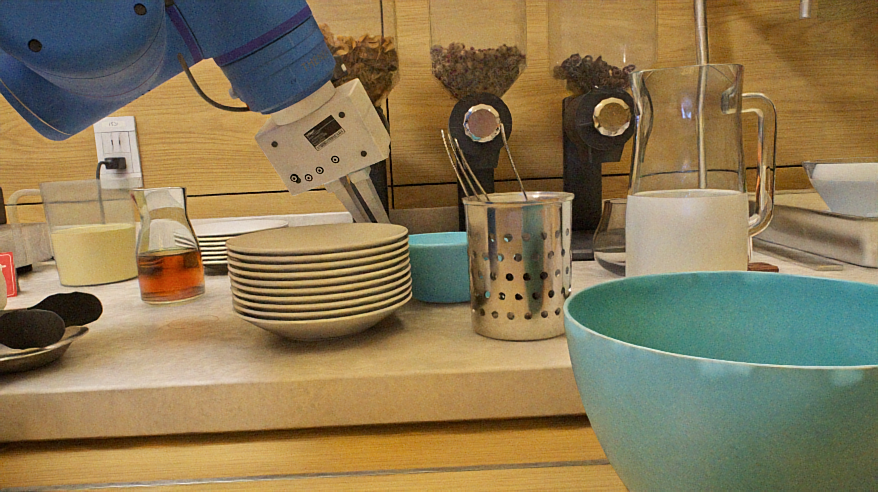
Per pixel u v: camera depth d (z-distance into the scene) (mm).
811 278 367
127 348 538
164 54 489
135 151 1053
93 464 436
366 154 599
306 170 616
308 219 1062
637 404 265
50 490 403
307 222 1063
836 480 235
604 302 382
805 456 233
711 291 396
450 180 1070
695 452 252
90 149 1059
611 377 274
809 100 1052
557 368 446
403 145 1060
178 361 496
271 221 980
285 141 600
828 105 1053
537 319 499
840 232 737
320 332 504
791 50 1039
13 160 1061
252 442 458
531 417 478
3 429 451
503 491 376
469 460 416
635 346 259
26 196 1071
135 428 452
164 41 442
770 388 229
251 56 529
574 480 384
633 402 266
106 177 1060
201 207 1076
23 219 1078
